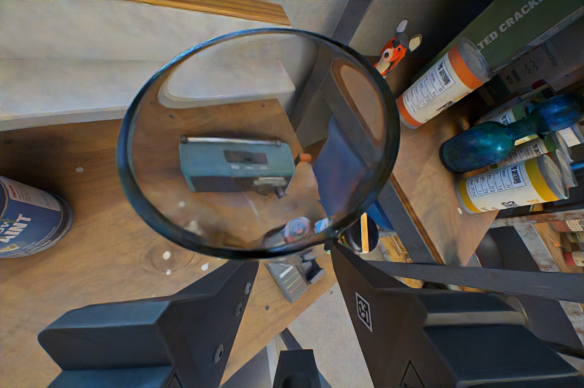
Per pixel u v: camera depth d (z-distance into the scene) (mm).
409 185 291
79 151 249
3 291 191
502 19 276
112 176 257
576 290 175
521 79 512
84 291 216
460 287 1035
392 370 60
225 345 76
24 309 194
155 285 244
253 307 286
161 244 259
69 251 220
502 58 292
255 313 285
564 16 238
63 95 162
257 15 217
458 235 311
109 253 234
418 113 312
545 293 195
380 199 323
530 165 268
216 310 67
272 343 857
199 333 58
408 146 322
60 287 209
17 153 224
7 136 224
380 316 65
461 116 471
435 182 328
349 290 91
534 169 262
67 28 153
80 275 219
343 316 1205
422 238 289
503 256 1152
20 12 133
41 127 240
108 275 228
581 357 1018
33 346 190
